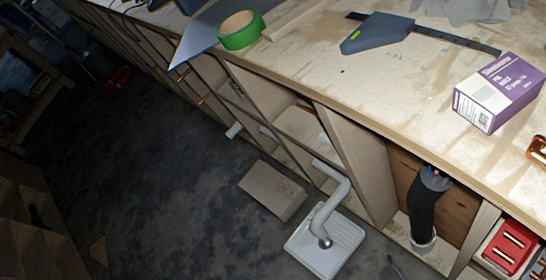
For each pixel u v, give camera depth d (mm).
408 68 393
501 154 366
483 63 395
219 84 851
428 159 395
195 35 427
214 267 1309
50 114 1602
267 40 412
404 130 372
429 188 626
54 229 1233
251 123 1123
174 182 1397
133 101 1543
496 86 332
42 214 1257
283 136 908
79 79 1667
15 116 1400
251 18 407
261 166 1318
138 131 1482
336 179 1150
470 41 392
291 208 1313
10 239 771
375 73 391
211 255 1319
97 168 1441
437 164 393
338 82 389
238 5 441
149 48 901
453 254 1280
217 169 1404
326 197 1365
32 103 1411
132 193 1393
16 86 1787
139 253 1324
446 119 375
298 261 1313
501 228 752
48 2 1614
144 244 1333
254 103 714
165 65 1037
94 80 1587
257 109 752
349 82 388
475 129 373
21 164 1143
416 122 374
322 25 417
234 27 411
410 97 382
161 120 1489
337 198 1136
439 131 371
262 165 1319
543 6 432
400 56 398
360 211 1312
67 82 1562
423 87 386
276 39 407
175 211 1364
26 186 1083
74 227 1362
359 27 389
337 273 1297
